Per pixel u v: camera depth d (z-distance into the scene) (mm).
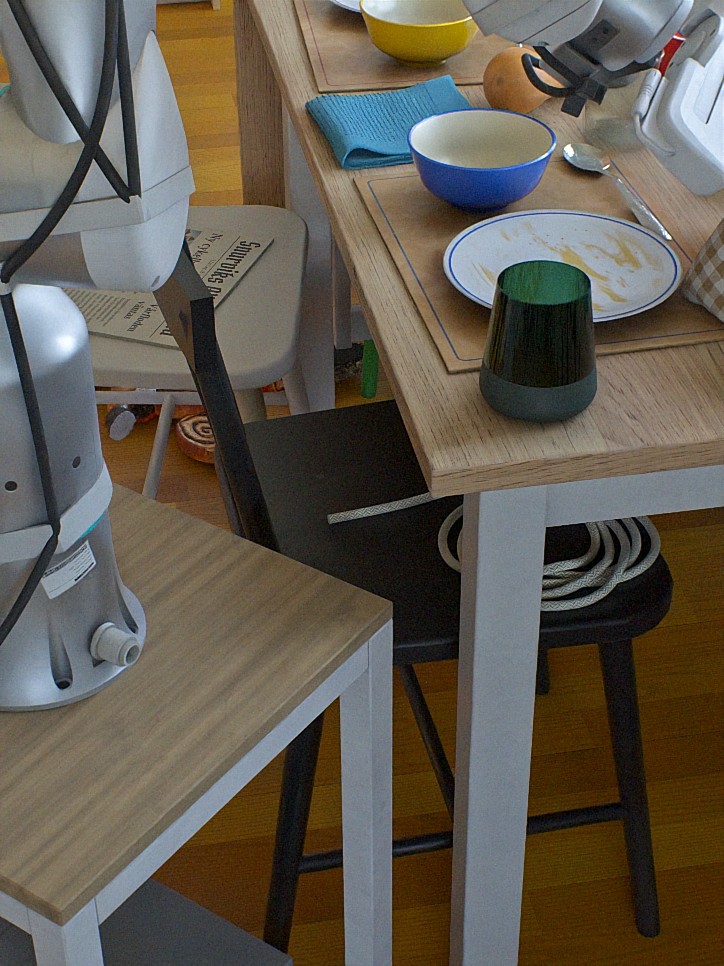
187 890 1909
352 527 1694
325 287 2417
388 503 1711
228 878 1923
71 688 1224
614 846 1957
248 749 1204
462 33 1835
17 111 1018
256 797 2024
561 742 2094
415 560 1651
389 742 1393
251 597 1321
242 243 2172
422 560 1651
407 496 1736
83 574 1201
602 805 1763
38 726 1207
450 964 1732
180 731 1202
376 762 1385
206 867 1936
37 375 1098
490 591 1404
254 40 2311
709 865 1932
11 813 1140
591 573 1605
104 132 1005
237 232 2207
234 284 2086
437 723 2123
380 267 1516
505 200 1559
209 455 2559
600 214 1543
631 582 1621
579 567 1640
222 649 1272
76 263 1028
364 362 2703
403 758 2074
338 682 1288
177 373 1938
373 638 1308
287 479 1762
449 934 1856
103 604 1231
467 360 1380
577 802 2013
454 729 2114
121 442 2631
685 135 1266
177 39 3980
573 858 1943
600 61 1309
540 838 1967
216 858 1947
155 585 1334
